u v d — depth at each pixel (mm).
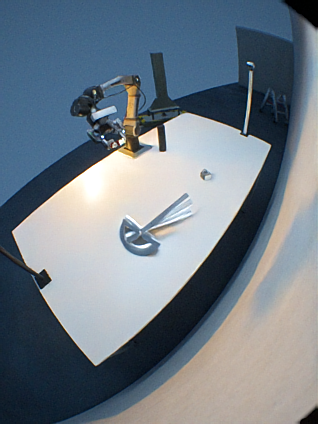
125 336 446
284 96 2082
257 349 151
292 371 53
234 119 2626
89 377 852
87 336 456
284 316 148
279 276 267
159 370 627
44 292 564
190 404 148
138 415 218
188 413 123
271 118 2684
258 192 1554
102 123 589
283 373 62
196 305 1086
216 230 605
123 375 851
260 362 117
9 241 1719
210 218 639
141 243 629
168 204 712
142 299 511
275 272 307
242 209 1433
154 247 579
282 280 238
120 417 258
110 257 615
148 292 521
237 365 161
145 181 812
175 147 948
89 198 808
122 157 961
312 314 87
